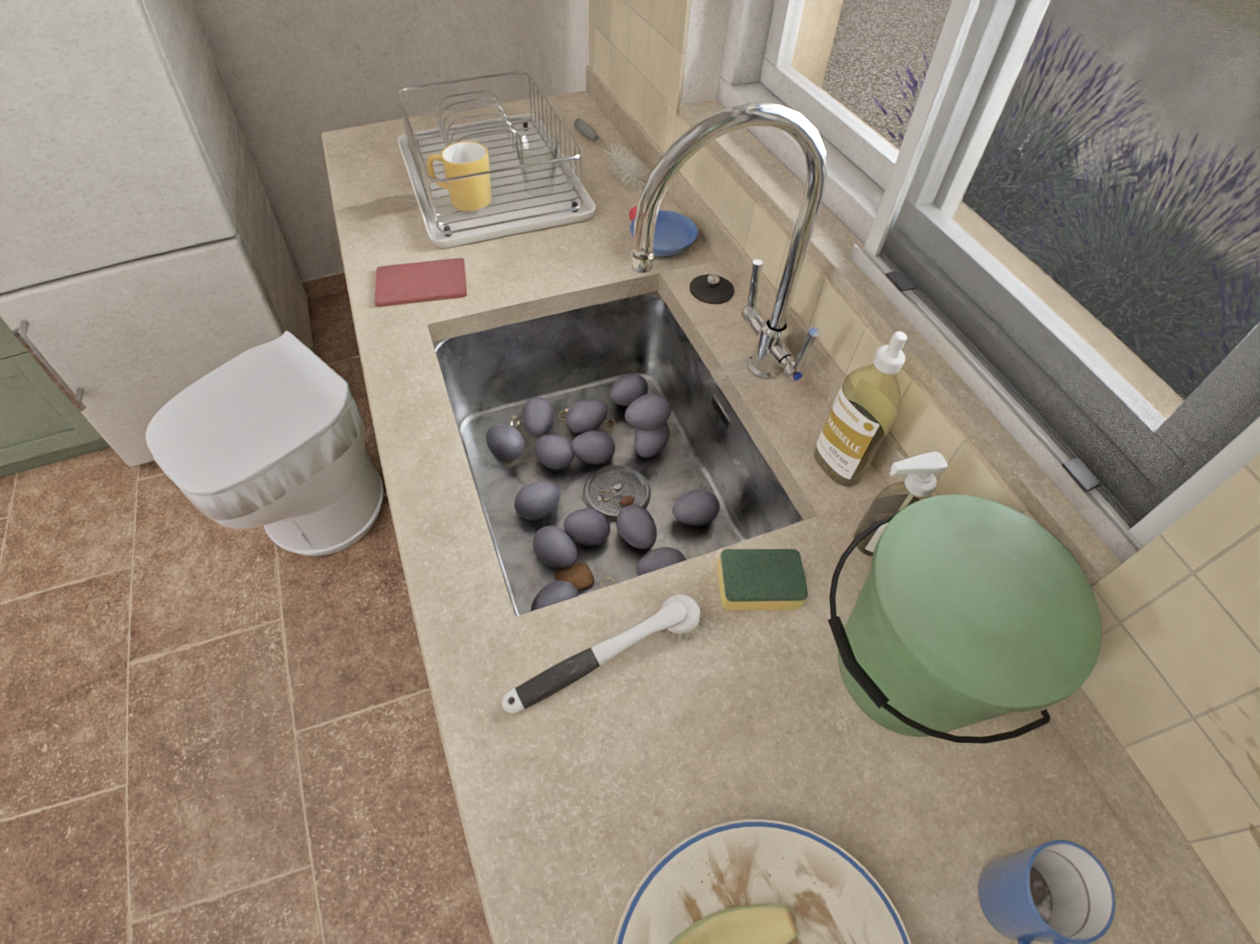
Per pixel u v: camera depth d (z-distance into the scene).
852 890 0.555
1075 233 0.578
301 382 1.535
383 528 1.845
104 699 1.518
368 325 1.022
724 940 0.532
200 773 1.433
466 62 1.995
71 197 1.279
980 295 0.708
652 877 0.554
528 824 0.614
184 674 1.569
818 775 0.648
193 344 1.664
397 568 1.772
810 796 0.636
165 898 1.275
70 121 1.174
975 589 0.557
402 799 1.427
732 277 1.120
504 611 0.745
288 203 2.128
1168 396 0.536
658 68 1.169
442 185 1.173
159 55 1.167
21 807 1.354
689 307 1.069
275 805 1.404
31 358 1.599
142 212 1.365
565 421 1.210
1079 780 0.645
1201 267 0.480
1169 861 0.569
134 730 1.480
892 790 0.640
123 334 1.563
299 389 1.521
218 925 1.254
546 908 0.571
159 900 1.271
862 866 0.561
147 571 1.733
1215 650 0.497
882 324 0.810
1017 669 0.517
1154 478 0.567
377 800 1.423
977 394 0.733
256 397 1.503
